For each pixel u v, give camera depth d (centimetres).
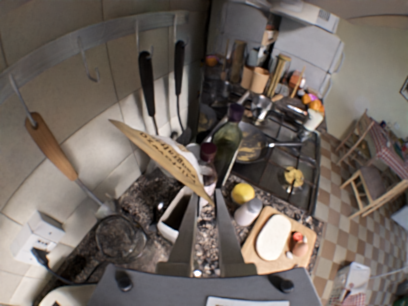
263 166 65.2
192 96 52.5
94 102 22.9
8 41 5.5
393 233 107.1
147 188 49.3
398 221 114.0
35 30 8.2
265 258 35.5
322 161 186.2
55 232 20.4
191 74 45.1
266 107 84.1
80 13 12.0
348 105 169.7
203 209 46.8
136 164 42.8
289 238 40.4
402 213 104.7
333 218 134.0
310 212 52.6
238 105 32.0
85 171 27.2
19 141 12.8
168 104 42.9
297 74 105.1
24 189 15.1
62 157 16.1
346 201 147.6
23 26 6.3
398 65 77.8
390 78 98.9
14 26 5.1
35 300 14.3
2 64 6.4
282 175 62.7
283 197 56.5
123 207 42.3
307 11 45.3
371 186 107.8
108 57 20.8
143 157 44.4
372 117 150.8
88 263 31.6
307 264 35.9
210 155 30.2
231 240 9.2
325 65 99.1
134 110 32.8
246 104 93.5
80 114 21.4
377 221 125.4
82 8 11.7
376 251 98.0
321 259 106.5
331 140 218.6
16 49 7.2
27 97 11.9
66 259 27.0
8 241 11.3
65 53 11.7
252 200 38.1
